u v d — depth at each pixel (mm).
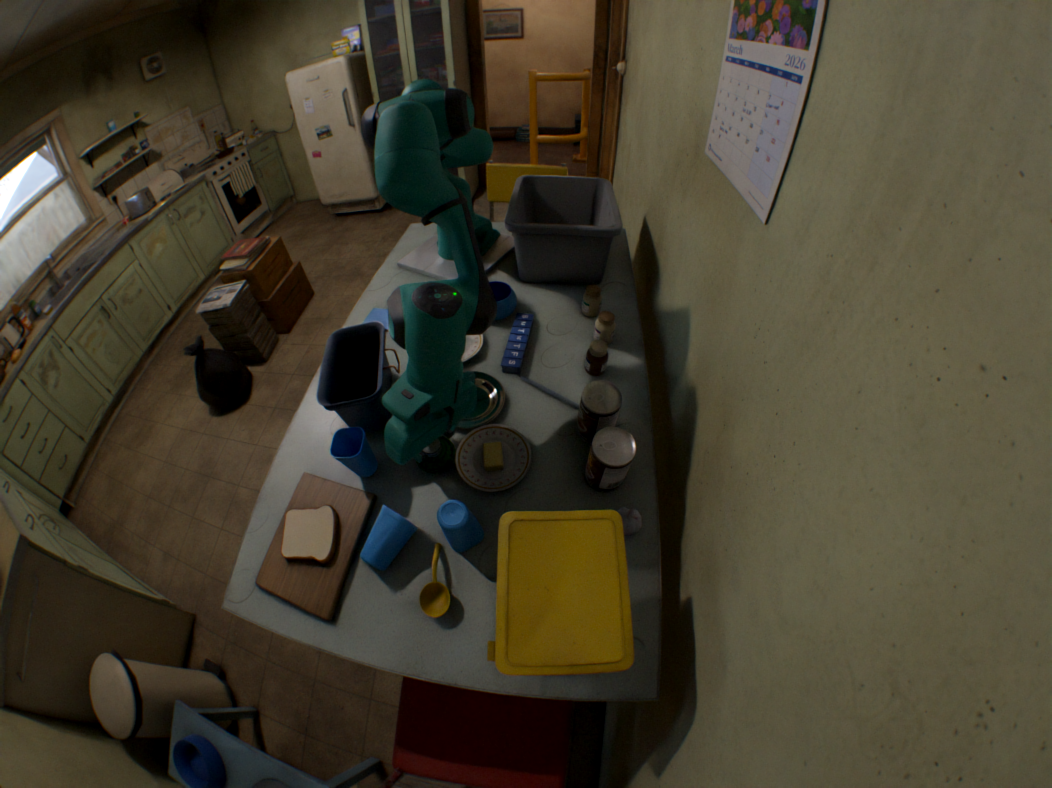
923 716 90
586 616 410
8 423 713
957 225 123
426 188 513
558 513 495
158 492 1356
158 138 1769
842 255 252
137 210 1653
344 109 2149
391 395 541
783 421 354
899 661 132
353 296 2242
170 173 1907
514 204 950
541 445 730
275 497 648
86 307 1286
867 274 222
